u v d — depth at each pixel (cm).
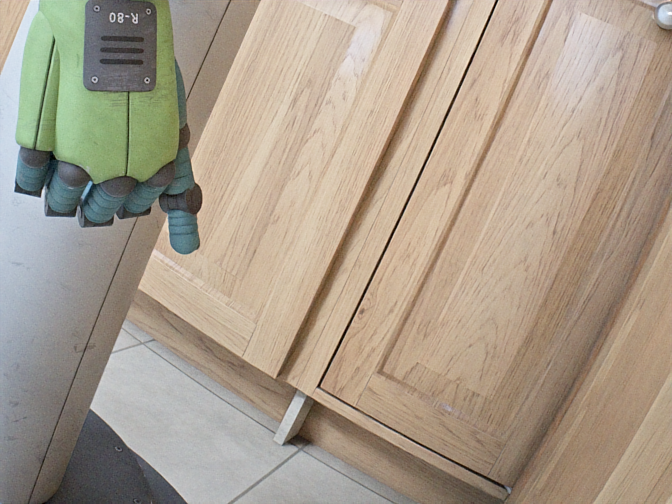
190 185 36.9
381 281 95.9
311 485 89.4
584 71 93.1
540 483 47.3
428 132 98.1
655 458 20.3
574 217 89.8
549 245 90.1
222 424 96.3
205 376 108.4
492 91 96.4
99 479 54.2
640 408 27.7
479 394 88.7
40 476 46.3
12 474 44.4
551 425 82.6
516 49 96.5
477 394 88.8
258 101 104.8
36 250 43.9
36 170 31.6
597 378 48.2
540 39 96.5
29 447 45.0
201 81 48.4
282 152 102.1
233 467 86.4
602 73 92.3
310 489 88.3
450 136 97.0
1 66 122.5
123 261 47.5
